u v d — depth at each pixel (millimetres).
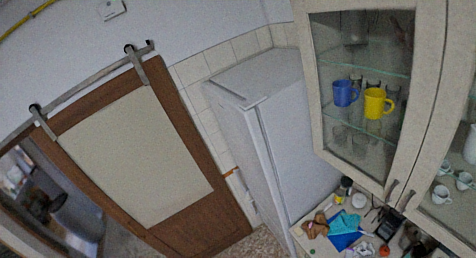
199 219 1597
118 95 951
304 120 820
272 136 768
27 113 766
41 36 680
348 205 1106
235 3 1068
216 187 1519
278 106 721
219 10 1047
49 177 2485
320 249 955
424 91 312
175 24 977
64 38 745
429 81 292
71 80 838
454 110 260
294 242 1274
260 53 1271
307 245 1005
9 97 684
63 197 2270
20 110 739
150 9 889
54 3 652
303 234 1072
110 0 758
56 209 2050
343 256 869
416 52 293
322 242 985
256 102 670
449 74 245
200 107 1236
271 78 831
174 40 1011
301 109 785
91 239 2432
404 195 473
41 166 2386
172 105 1111
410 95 350
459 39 199
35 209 3378
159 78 1018
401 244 743
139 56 934
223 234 1840
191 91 1168
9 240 867
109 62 901
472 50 183
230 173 1576
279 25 1115
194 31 1038
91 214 2563
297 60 920
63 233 2888
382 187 563
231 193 1625
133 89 976
